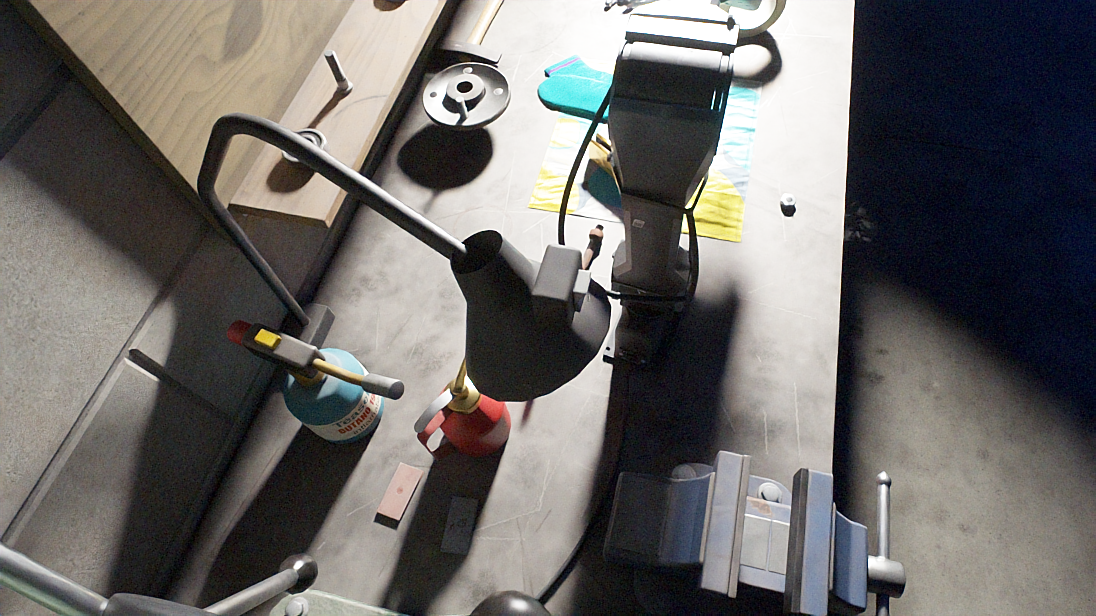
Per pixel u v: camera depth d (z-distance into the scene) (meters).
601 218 0.922
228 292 0.721
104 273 0.561
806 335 0.818
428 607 0.682
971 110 2.161
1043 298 1.804
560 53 1.098
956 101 2.184
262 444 0.779
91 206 0.538
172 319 0.648
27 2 0.440
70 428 0.556
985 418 1.644
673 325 0.793
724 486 0.584
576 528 0.715
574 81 1.039
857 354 1.747
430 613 0.679
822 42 1.082
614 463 0.742
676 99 0.449
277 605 0.661
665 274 0.644
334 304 0.872
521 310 0.381
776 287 0.855
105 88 0.507
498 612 0.164
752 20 1.087
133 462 0.632
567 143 0.995
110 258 0.564
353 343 0.842
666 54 0.450
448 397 0.660
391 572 0.701
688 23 0.473
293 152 0.392
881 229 1.943
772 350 0.810
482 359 0.401
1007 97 2.182
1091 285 1.817
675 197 0.494
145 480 0.651
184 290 0.656
